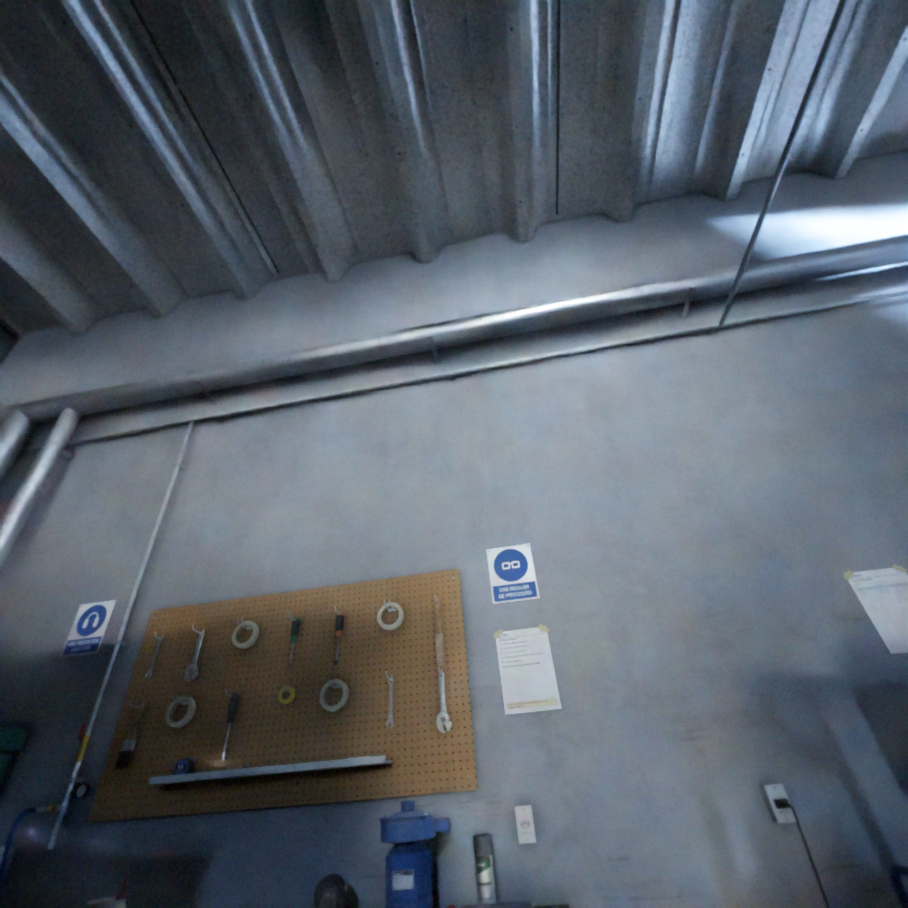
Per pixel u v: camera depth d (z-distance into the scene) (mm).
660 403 2362
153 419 2994
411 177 2994
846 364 2300
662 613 1791
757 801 1431
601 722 1623
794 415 2187
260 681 1890
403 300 3257
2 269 3500
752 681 1613
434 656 1828
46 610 2296
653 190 3370
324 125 2899
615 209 3315
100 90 2668
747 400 2281
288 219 3355
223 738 1789
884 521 1841
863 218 2905
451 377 2694
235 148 2965
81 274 3578
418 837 1316
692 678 1650
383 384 2725
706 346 2527
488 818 1524
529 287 3093
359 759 1583
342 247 3522
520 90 2653
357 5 2316
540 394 2538
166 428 2921
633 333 2680
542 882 1412
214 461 2681
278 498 2443
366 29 2388
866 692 1538
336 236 3439
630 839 1433
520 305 3002
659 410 2339
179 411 2993
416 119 2892
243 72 2493
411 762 1635
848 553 1796
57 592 2346
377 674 1826
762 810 1418
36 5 2367
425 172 3138
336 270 3507
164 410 3026
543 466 2269
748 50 2684
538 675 1741
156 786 1733
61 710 1988
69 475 2830
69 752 1881
